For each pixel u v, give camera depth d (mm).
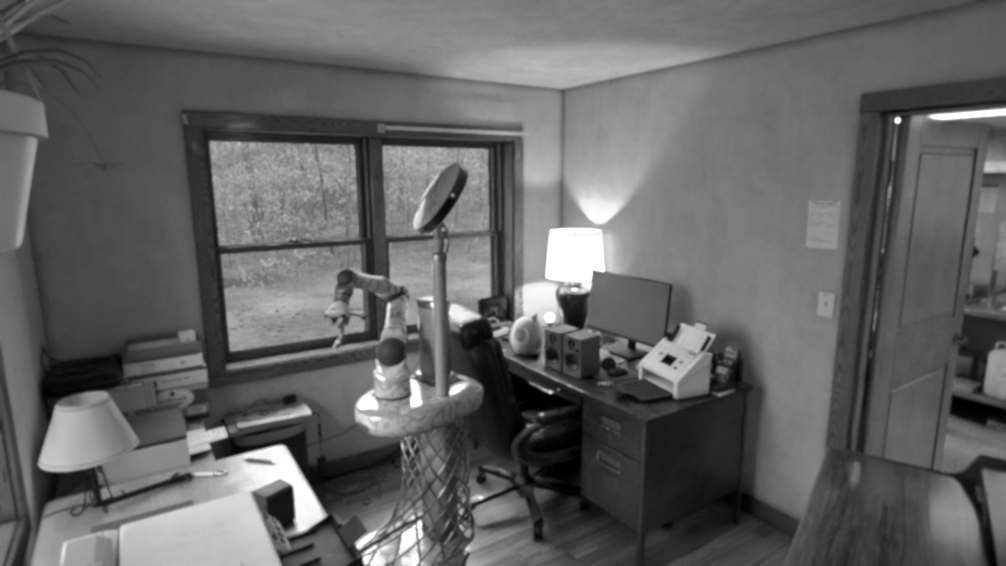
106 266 2687
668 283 3061
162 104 2713
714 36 2515
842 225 2510
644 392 2693
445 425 2163
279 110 2999
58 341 2629
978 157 2807
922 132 2438
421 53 2826
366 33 2435
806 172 2618
